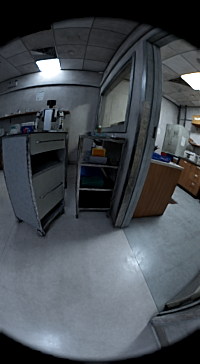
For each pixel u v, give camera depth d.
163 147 3.176
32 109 1.909
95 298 0.472
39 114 1.584
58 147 0.804
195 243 0.894
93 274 0.648
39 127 2.324
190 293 0.249
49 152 0.953
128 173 0.872
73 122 2.465
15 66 0.728
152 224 1.227
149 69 0.412
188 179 2.346
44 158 0.996
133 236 1.039
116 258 0.797
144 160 0.792
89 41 0.526
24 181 0.633
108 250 0.867
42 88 1.763
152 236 1.046
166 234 1.073
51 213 1.023
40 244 0.794
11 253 0.611
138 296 0.477
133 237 1.027
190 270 0.584
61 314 0.316
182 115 2.495
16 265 0.539
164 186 1.161
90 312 0.367
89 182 1.078
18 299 0.300
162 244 0.940
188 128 2.414
